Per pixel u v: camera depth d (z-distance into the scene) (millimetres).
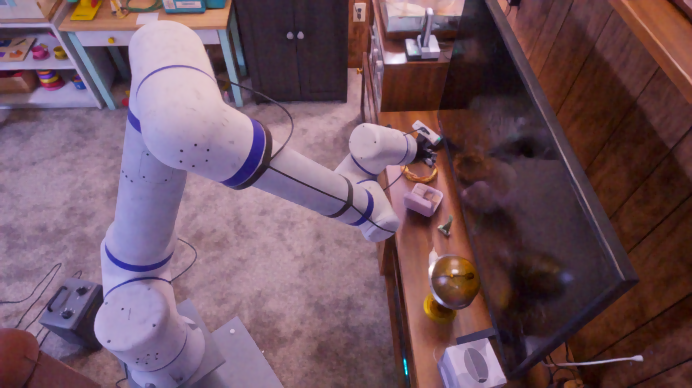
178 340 1081
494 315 1156
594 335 1167
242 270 1990
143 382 1125
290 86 2561
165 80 670
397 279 1612
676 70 611
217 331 1805
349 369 1733
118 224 976
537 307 915
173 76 675
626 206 1022
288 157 819
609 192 1081
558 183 813
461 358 1048
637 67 971
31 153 2402
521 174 964
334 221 2160
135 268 1033
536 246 908
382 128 1112
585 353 1211
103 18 2225
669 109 887
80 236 2087
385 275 1884
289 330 1825
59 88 2628
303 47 2349
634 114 985
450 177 1571
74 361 1739
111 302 1006
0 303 1876
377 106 1989
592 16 1124
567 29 1238
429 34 1608
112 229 1040
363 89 2439
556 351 1200
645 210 963
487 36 1131
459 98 1381
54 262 2001
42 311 1861
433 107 1837
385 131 1110
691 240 846
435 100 1807
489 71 1126
